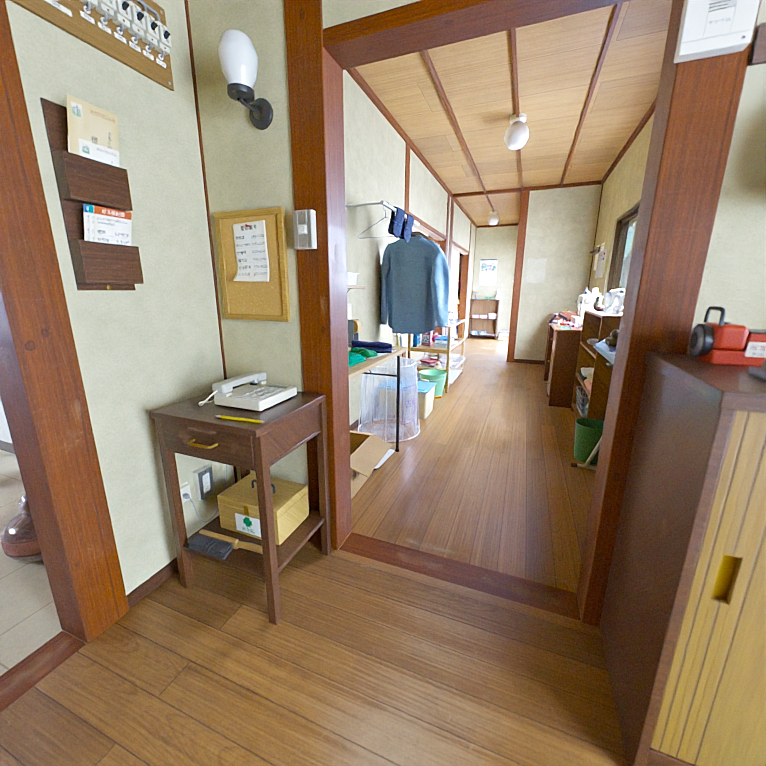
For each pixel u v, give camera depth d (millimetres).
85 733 874
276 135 1190
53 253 924
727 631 663
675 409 756
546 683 989
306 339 1315
